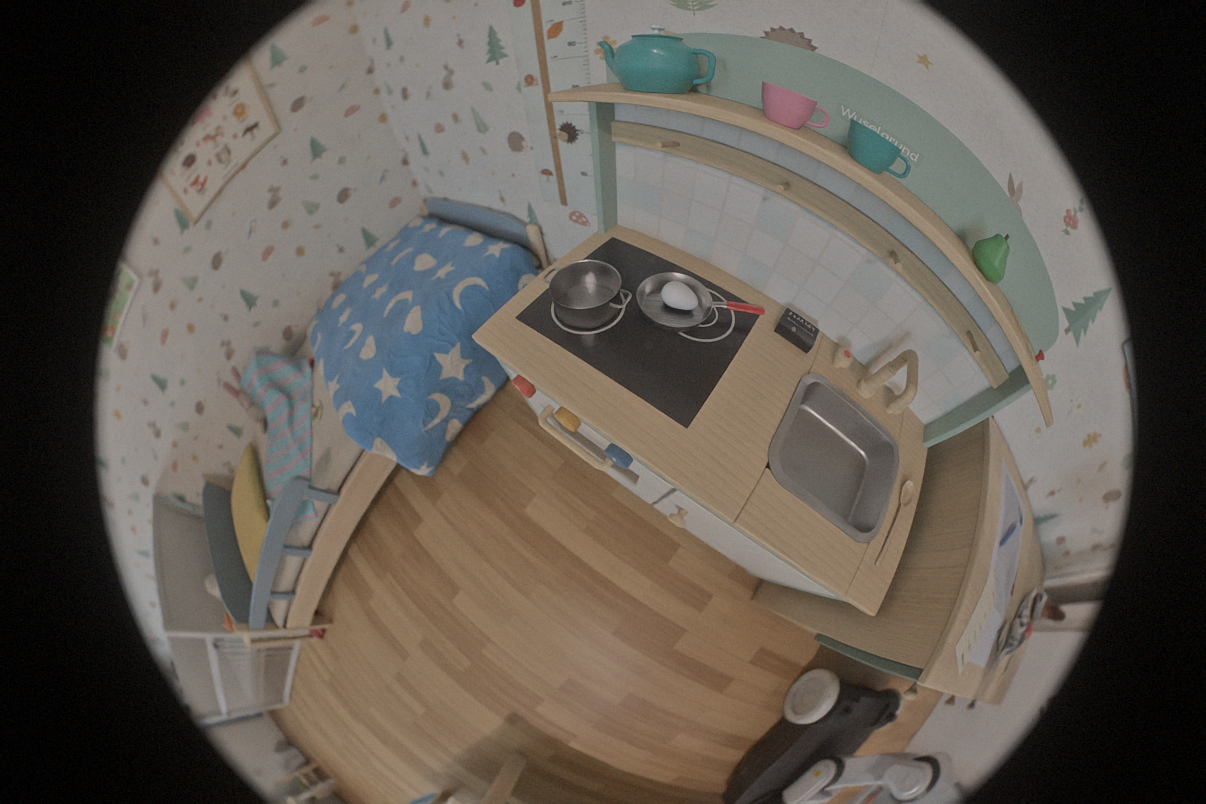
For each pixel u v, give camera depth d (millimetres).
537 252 749
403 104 367
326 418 590
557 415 407
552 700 604
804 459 397
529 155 472
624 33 146
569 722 571
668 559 768
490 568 762
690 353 392
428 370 618
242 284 330
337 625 624
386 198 722
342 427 576
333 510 549
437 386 665
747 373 384
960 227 107
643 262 459
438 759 421
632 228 496
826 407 396
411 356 593
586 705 599
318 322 676
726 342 398
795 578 411
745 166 263
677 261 464
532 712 582
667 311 416
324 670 502
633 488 704
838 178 200
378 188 657
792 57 87
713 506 324
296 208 391
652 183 382
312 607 506
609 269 399
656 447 351
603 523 809
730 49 116
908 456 329
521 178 552
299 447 548
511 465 873
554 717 577
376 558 752
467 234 739
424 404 646
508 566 765
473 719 549
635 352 394
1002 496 152
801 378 380
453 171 631
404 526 800
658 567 761
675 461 344
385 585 719
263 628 246
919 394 323
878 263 248
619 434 357
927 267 185
